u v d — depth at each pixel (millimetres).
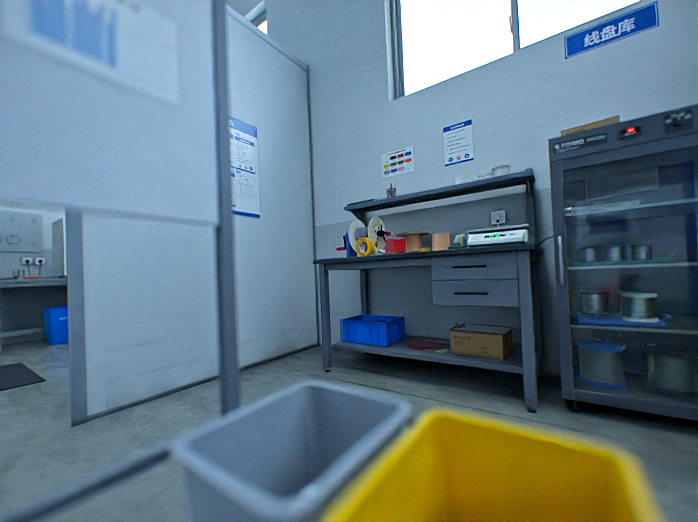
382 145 2632
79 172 597
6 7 524
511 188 2063
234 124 2373
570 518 462
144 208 688
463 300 1649
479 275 1601
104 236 1676
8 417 1662
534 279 1921
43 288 3999
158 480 1088
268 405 670
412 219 2479
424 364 2303
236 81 2414
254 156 2515
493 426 530
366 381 1996
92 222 1635
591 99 1812
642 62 1681
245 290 2398
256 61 2585
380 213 2650
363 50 2733
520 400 1615
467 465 551
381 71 2630
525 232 1529
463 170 2243
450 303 1690
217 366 2180
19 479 1122
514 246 1478
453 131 2280
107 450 1297
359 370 2227
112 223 1708
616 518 422
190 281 2050
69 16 593
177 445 504
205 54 825
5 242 3728
